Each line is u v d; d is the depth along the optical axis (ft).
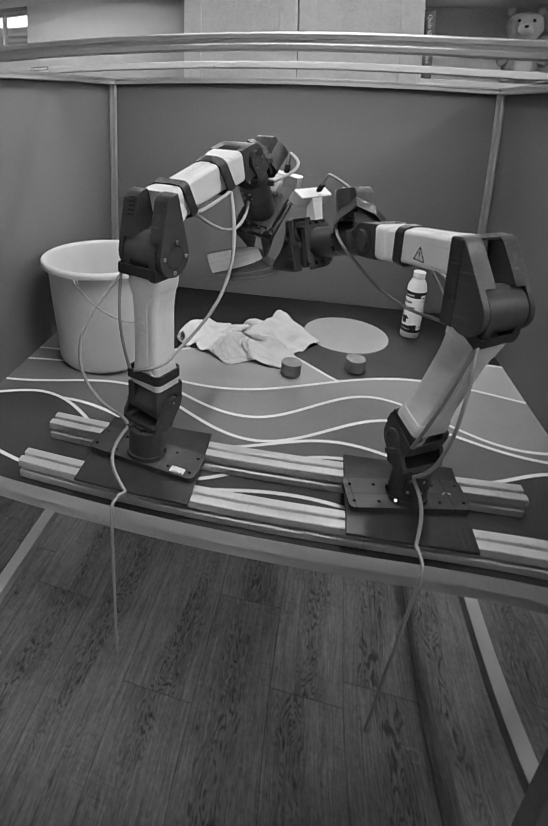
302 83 4.882
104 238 5.861
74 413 3.594
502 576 2.088
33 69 15.154
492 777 3.038
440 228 4.879
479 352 1.912
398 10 4.773
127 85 5.545
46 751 3.239
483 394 3.595
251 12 5.303
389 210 5.010
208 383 3.964
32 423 3.473
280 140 5.184
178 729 3.383
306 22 5.115
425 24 5.085
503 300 1.803
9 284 4.000
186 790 3.014
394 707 3.446
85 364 4.082
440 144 4.653
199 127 5.425
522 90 3.792
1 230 3.820
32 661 3.919
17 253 4.075
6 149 3.768
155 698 3.616
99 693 3.659
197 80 5.233
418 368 4.042
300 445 3.179
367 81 4.666
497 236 1.896
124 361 4.099
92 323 3.915
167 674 3.812
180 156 5.588
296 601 4.448
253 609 4.398
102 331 3.938
